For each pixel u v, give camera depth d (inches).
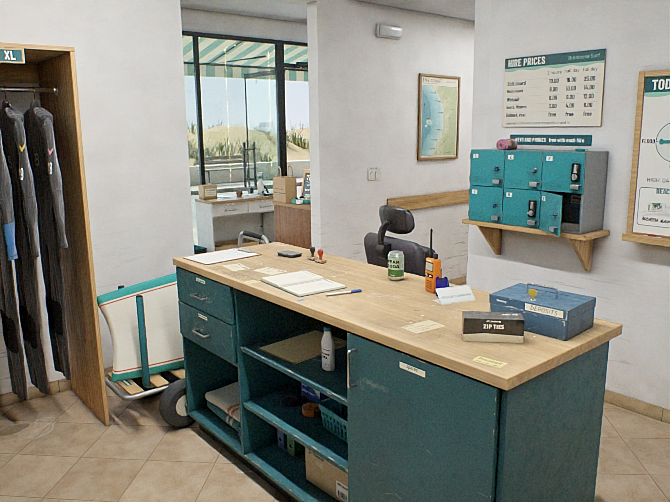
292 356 94.81
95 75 134.28
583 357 67.87
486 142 146.41
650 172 116.60
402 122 199.29
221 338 102.63
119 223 142.96
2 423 124.10
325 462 91.61
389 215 108.27
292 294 87.34
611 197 124.19
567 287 134.90
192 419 122.51
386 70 191.22
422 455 67.97
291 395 102.40
